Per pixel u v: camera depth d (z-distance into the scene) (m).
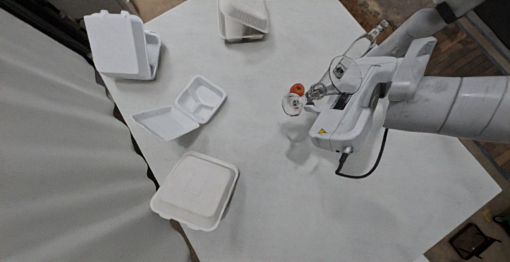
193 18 0.693
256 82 0.645
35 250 0.252
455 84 0.157
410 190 0.575
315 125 0.245
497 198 1.435
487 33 1.694
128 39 0.529
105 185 0.420
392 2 1.762
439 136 0.605
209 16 0.694
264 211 0.568
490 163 1.483
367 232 0.554
